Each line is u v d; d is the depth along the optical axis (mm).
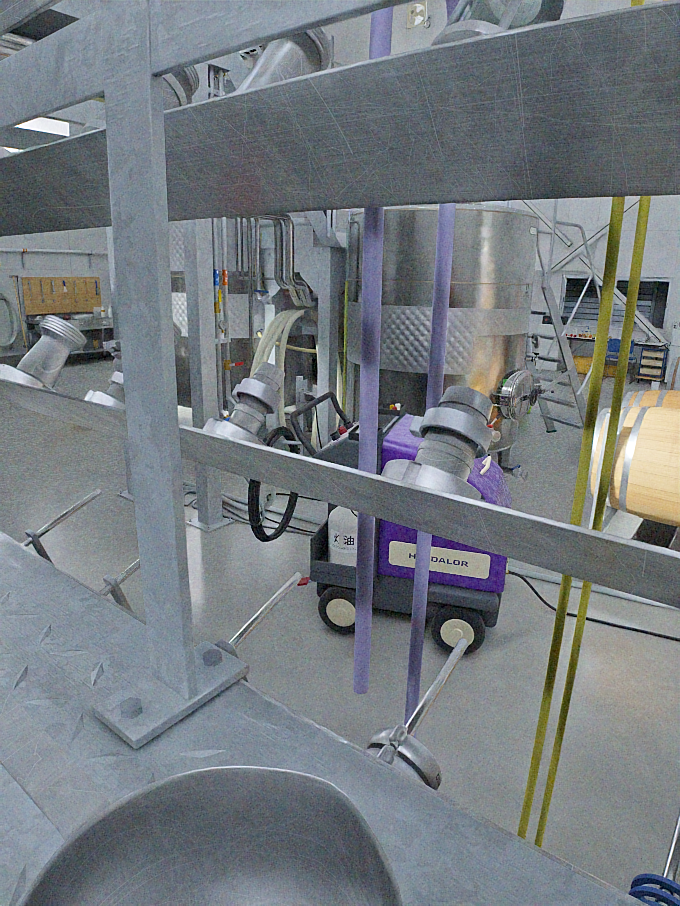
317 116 385
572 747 2213
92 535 3946
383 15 495
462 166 374
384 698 2477
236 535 4012
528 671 2663
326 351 5036
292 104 384
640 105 287
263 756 331
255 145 436
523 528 357
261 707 370
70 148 540
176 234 5343
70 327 800
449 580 2732
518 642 2882
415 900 250
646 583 353
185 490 4817
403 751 471
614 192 342
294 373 5939
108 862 197
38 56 314
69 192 620
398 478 408
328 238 4729
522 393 4442
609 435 586
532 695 2504
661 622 3058
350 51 13764
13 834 274
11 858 261
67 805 194
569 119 312
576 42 272
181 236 5319
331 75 350
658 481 3236
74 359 11724
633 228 11031
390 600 2879
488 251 3998
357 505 500
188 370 5678
